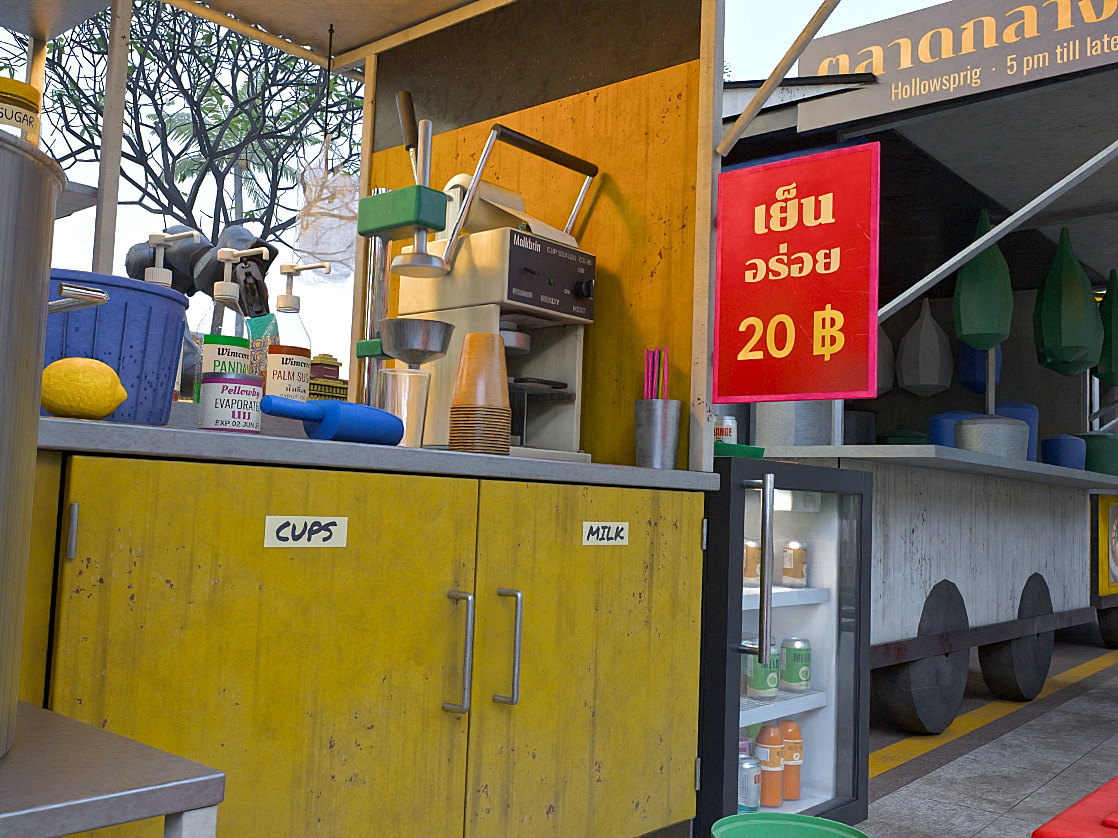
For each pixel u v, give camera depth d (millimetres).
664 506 1711
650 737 1668
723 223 1836
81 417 1037
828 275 1697
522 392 1970
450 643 1349
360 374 2452
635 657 1643
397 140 2437
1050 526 4806
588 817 1548
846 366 1663
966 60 2965
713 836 1679
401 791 1282
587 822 1546
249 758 1126
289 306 1664
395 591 1282
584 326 2022
